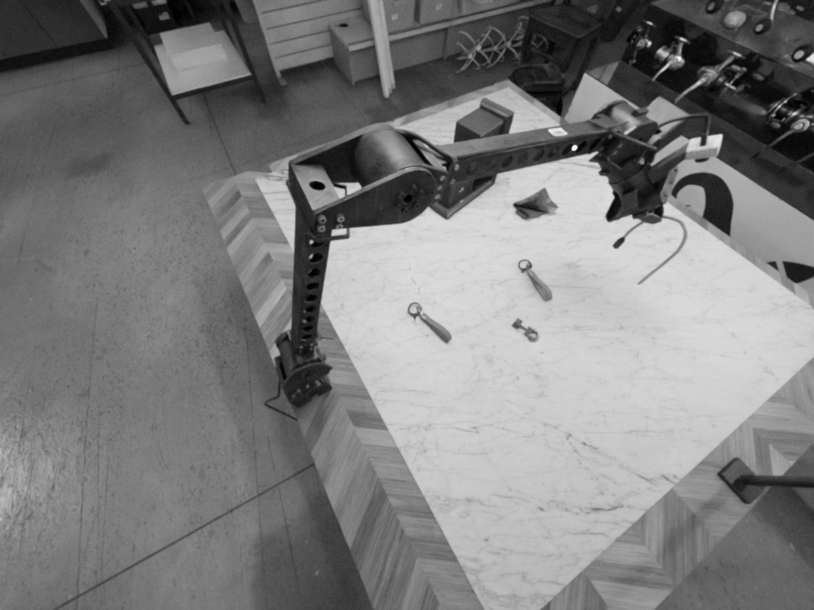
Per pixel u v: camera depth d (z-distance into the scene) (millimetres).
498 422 674
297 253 372
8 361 1547
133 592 1133
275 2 2419
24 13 2635
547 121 1196
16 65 2870
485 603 534
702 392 706
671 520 593
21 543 1201
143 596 1128
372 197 300
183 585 1142
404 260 881
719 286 841
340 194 1006
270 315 800
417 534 582
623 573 556
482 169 377
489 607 532
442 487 616
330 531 1220
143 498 1272
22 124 2480
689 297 824
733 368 732
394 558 565
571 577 551
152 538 1209
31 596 1127
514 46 3051
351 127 2467
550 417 679
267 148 2341
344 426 673
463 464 636
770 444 657
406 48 2770
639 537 581
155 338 1607
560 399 698
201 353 1569
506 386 711
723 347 757
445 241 914
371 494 613
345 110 2577
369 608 1113
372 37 2556
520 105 1247
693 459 640
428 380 718
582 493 612
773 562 1176
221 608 1113
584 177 1046
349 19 2715
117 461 1336
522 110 1231
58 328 1633
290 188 331
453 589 545
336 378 723
